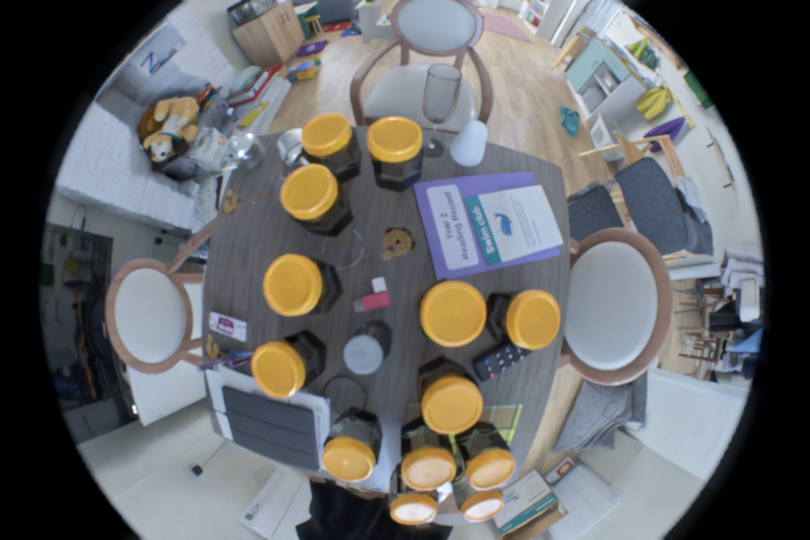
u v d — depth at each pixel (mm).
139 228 723
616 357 355
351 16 1203
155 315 443
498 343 418
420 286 423
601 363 397
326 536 354
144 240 792
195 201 986
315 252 426
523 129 1210
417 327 420
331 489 509
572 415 1047
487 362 389
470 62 1243
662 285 258
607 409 939
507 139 1205
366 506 509
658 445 487
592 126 1219
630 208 656
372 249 426
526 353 393
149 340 397
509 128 1209
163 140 552
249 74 840
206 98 727
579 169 1198
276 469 974
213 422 412
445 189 424
